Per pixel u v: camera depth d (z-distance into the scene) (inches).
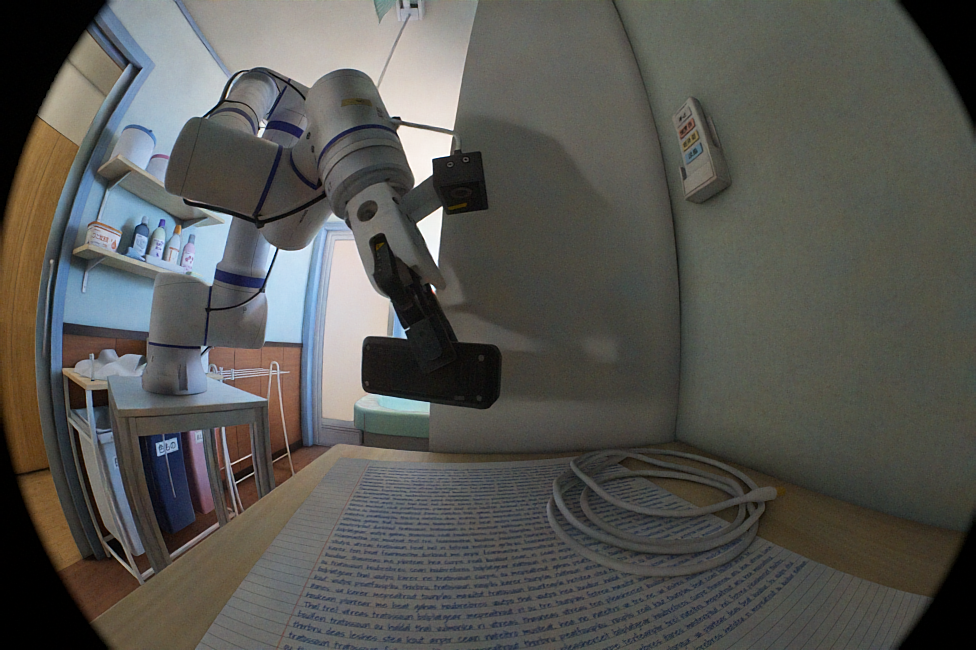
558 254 14.89
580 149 15.66
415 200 10.54
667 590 3.95
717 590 3.50
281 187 11.03
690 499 7.74
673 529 6.21
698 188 12.21
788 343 8.33
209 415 16.86
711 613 2.94
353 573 4.36
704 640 2.37
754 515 5.23
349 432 101.89
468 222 14.49
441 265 14.16
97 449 11.01
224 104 9.80
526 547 6.07
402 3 32.56
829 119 4.84
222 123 8.14
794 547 3.73
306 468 8.94
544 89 15.85
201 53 23.95
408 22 37.67
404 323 9.39
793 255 8.02
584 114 15.99
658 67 14.93
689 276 14.81
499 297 14.36
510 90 15.55
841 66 3.14
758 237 9.80
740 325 11.03
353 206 9.27
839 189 5.39
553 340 14.49
